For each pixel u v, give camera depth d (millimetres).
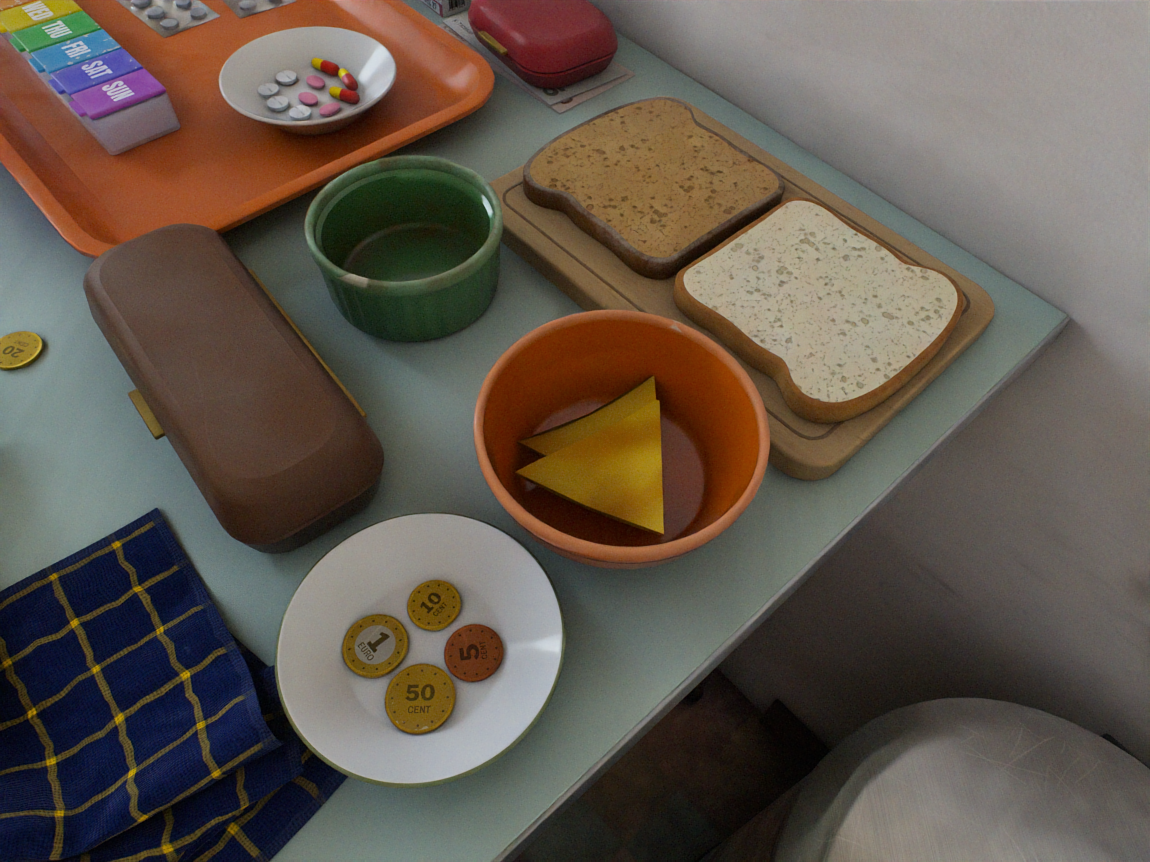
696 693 984
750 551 331
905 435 368
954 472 543
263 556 319
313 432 299
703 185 423
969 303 399
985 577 576
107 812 250
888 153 449
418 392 369
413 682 284
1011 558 546
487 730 270
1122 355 410
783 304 376
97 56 460
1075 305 414
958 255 440
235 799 256
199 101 480
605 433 335
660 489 312
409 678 285
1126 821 437
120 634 296
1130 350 406
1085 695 564
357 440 303
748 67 489
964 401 381
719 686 1038
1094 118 360
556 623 287
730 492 315
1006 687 625
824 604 763
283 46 487
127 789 254
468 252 414
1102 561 490
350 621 296
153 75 493
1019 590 557
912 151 437
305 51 491
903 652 706
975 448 517
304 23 534
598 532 322
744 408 322
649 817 945
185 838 249
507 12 498
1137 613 492
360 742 266
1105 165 368
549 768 279
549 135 483
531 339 327
